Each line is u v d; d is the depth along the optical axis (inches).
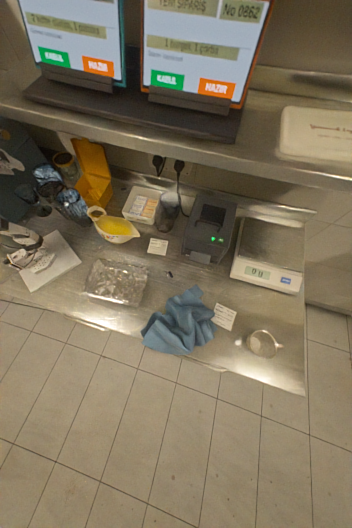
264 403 48.50
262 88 17.20
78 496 41.59
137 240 27.59
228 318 22.95
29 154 27.29
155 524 40.06
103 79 14.73
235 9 11.35
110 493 41.77
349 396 49.51
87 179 30.29
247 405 48.27
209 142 14.44
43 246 24.39
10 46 21.22
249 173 14.50
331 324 56.83
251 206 29.19
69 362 51.87
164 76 13.92
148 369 51.26
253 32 11.69
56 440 45.24
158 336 20.06
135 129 15.01
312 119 15.03
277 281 23.86
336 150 13.34
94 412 47.38
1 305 58.25
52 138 30.60
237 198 28.58
